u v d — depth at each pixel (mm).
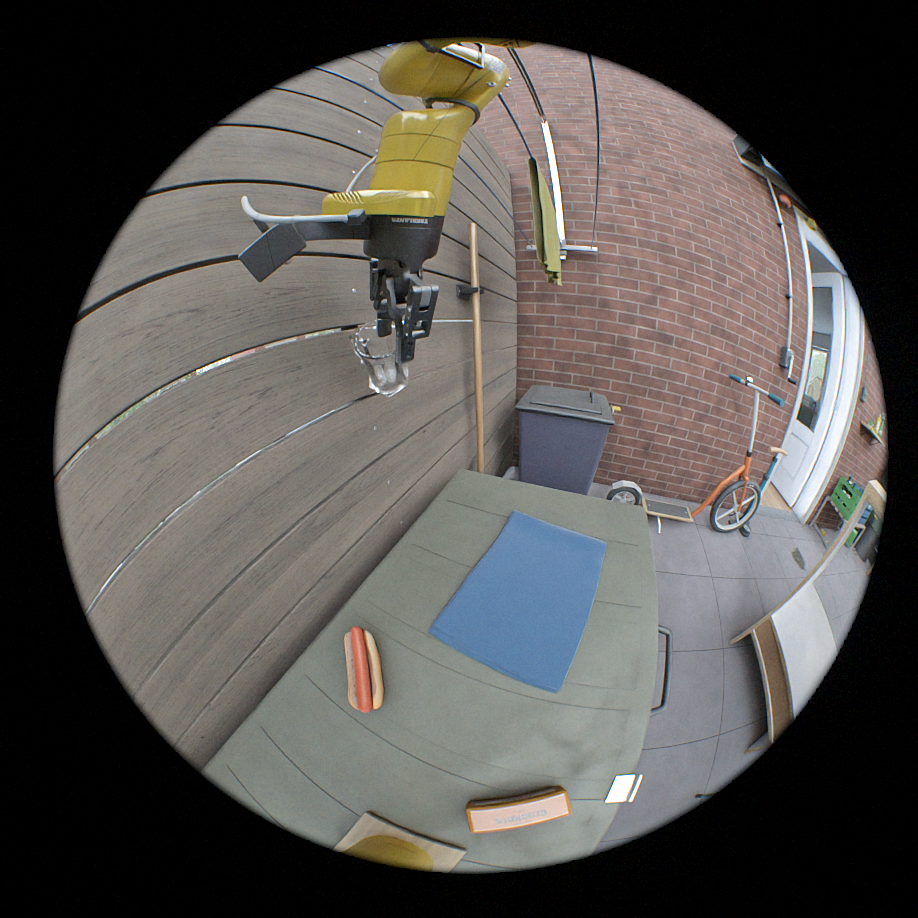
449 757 116
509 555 396
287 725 100
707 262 483
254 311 164
